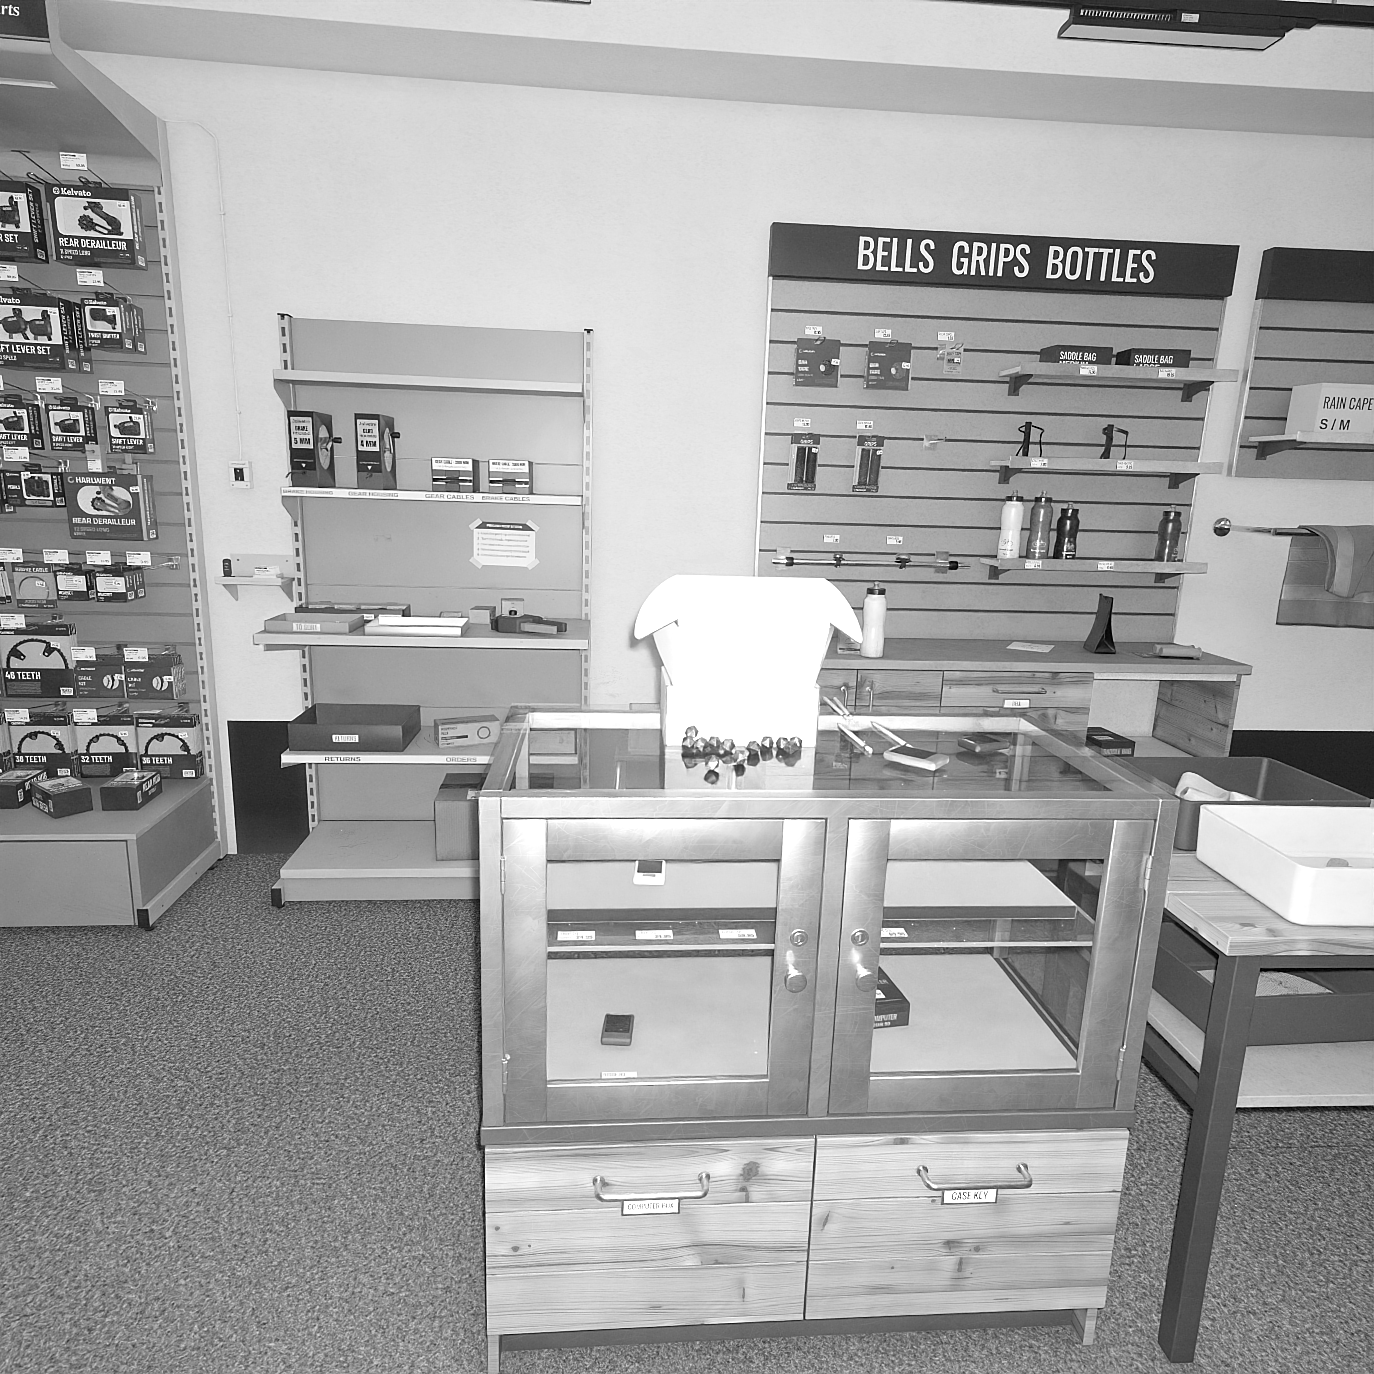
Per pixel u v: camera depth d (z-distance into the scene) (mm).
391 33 2641
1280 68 2810
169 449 3046
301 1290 1639
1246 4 2333
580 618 3315
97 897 2802
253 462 3142
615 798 1282
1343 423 3196
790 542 3316
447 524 3206
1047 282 3168
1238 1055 1433
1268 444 3351
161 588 3140
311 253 3017
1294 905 1393
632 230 3080
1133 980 1415
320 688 3294
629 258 3098
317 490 2951
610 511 3274
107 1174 1890
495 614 3226
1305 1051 1587
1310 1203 1921
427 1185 1881
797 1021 1385
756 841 1317
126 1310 1595
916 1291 1505
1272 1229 1849
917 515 3333
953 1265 1500
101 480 2880
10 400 2852
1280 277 3229
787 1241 1464
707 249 3112
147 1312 1592
